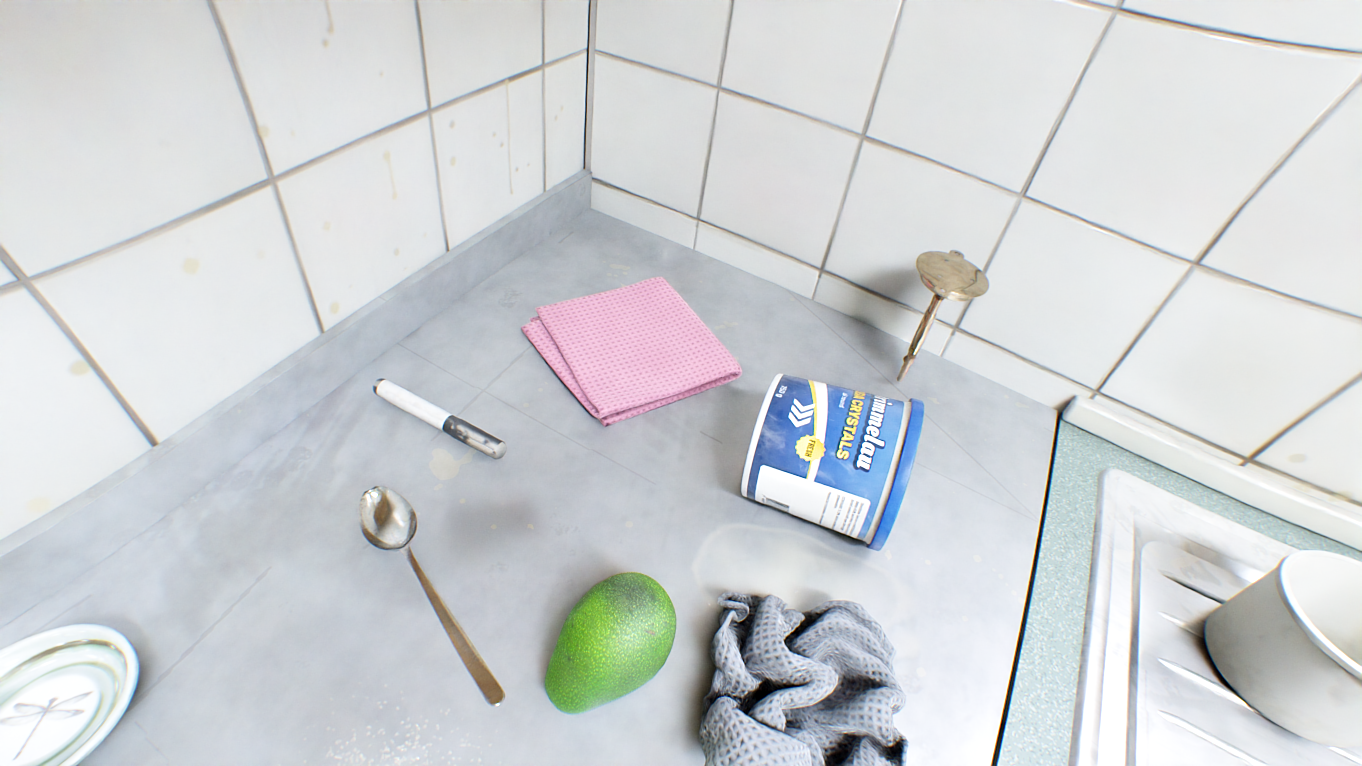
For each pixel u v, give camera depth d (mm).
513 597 434
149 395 405
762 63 582
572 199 750
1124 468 585
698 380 583
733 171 669
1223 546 528
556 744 370
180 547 424
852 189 614
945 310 638
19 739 330
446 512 474
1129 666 439
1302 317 474
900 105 542
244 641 386
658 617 358
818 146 605
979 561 495
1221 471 563
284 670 378
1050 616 465
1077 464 582
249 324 454
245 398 462
